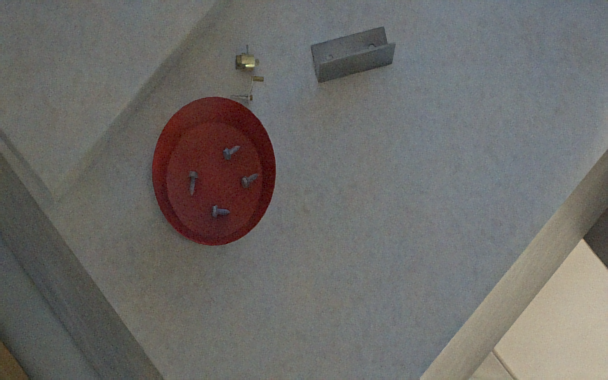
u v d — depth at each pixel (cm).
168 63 123.7
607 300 158.6
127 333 119.7
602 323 157.8
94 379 153.7
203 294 119.2
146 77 122.0
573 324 157.6
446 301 119.8
